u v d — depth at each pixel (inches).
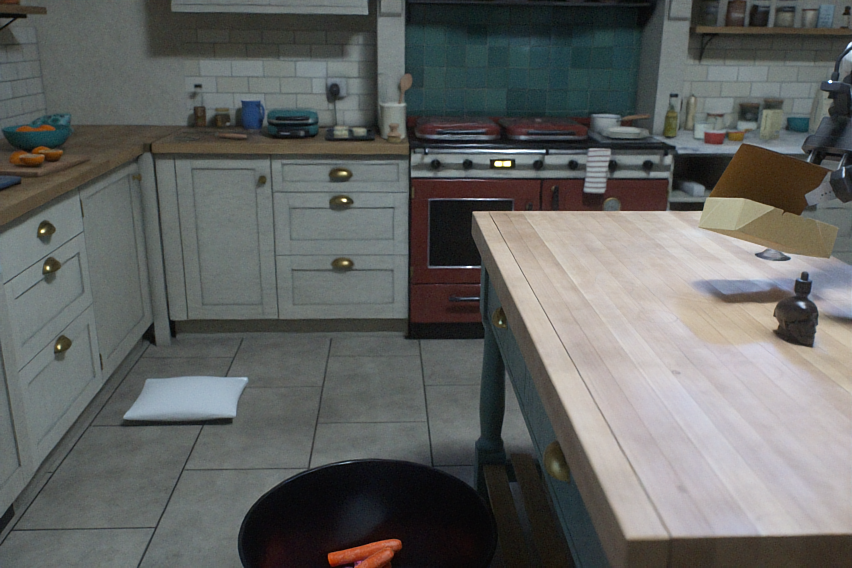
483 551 68.51
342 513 77.15
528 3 139.32
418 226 131.50
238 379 119.04
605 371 43.63
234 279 134.86
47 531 86.69
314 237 133.30
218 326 140.01
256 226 132.19
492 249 67.56
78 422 107.99
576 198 131.25
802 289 47.38
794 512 31.01
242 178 129.57
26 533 86.30
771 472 33.81
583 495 35.77
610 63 149.42
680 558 29.72
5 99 130.71
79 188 102.96
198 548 84.23
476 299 133.59
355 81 148.03
